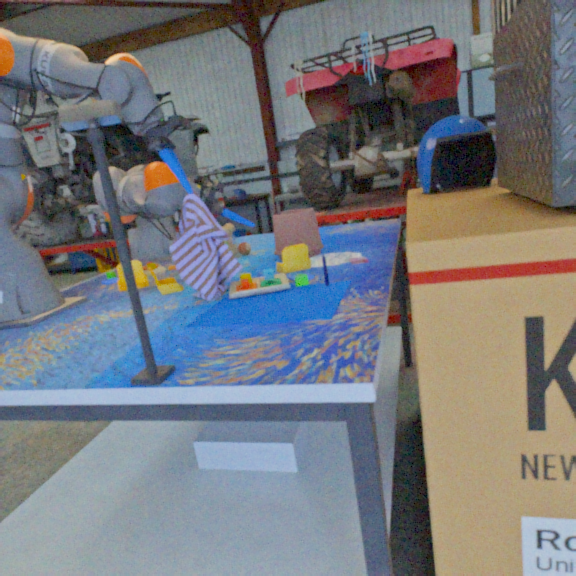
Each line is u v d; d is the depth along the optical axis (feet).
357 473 2.495
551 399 2.648
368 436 2.417
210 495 4.746
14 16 21.566
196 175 15.404
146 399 2.675
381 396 6.185
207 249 4.234
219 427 5.360
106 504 4.856
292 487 4.675
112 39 24.696
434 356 2.751
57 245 13.694
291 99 23.321
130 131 13.440
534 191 3.028
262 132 24.161
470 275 2.574
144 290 5.342
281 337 3.128
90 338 3.785
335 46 22.118
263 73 22.596
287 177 23.812
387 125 12.889
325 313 3.462
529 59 2.883
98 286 6.039
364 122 11.980
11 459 7.541
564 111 2.505
